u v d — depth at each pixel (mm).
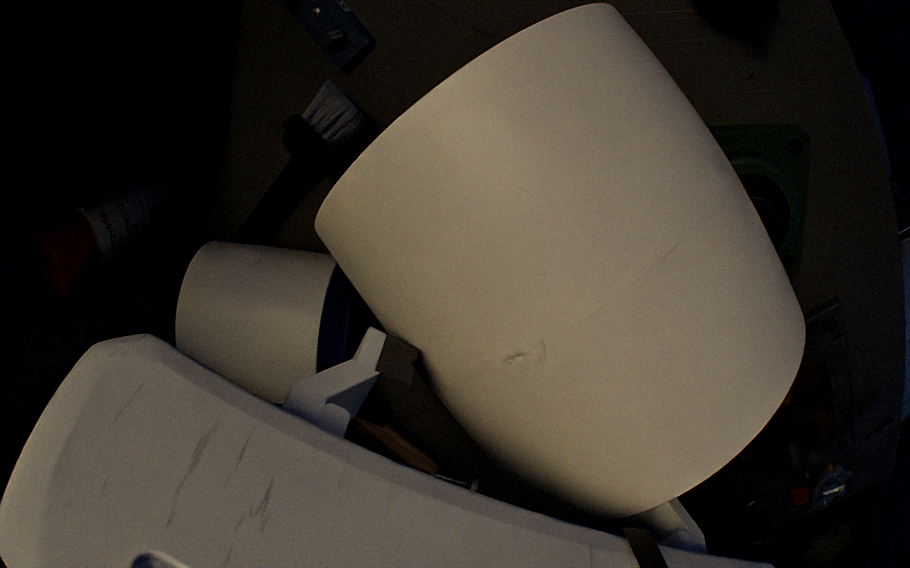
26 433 274
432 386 145
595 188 101
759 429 107
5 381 274
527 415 119
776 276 117
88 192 244
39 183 241
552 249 104
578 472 119
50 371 323
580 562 83
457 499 85
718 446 106
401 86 328
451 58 309
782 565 911
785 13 221
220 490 62
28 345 310
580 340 107
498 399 122
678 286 103
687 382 105
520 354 113
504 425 126
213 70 320
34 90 195
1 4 310
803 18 217
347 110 309
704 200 107
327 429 92
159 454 60
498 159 102
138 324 430
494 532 81
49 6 158
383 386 118
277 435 76
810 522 573
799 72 240
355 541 67
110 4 182
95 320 387
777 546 591
